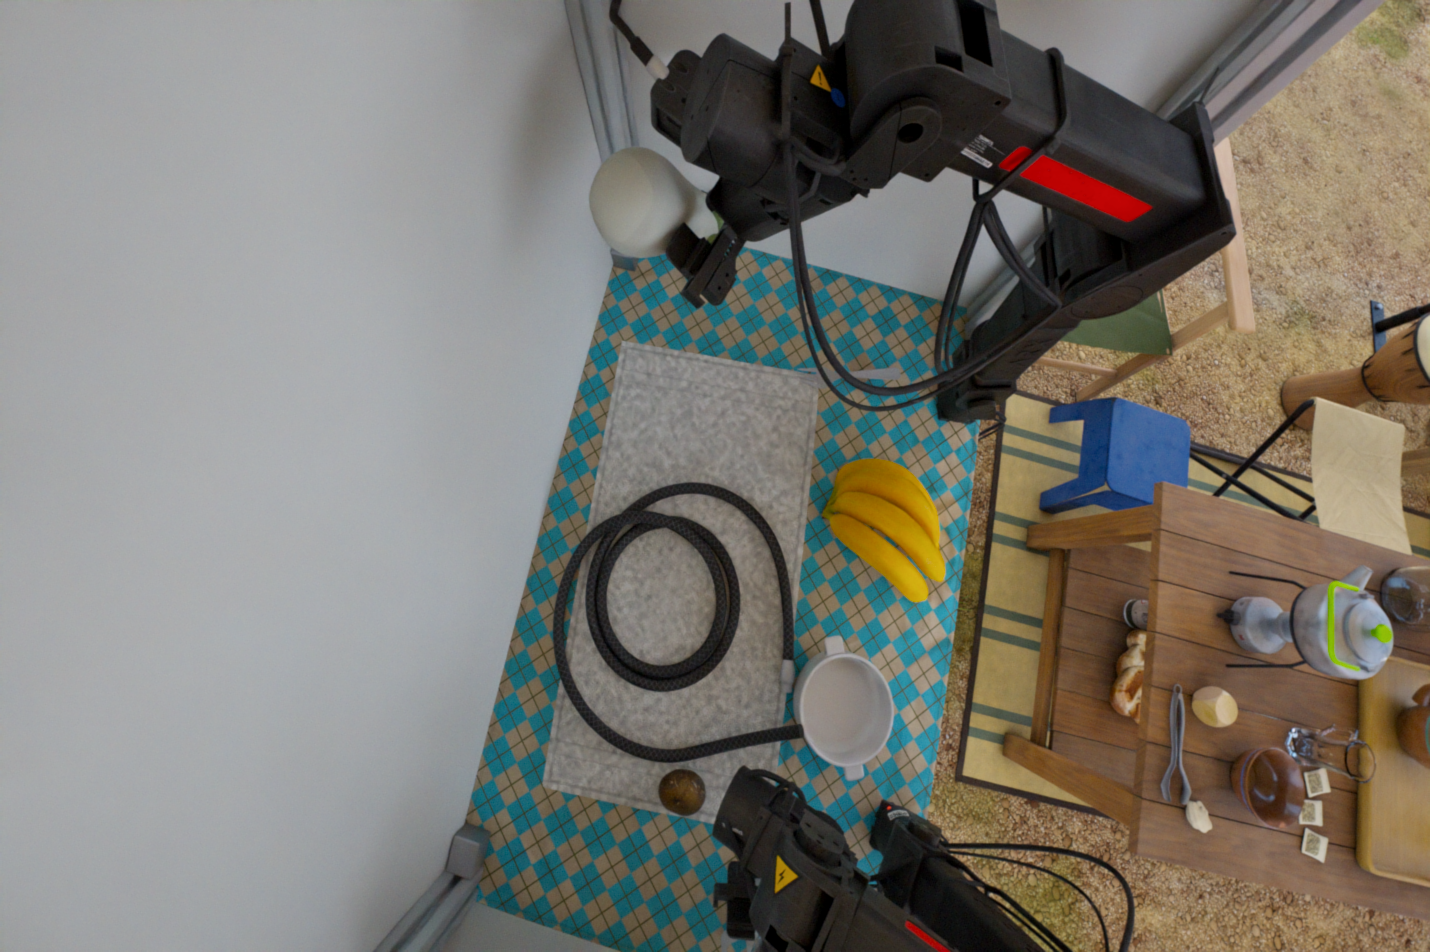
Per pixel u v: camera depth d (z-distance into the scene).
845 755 0.628
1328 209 1.716
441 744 0.524
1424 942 1.266
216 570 0.233
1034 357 0.515
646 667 0.655
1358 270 1.669
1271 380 1.586
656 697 0.661
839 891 0.328
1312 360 1.601
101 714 0.190
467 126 0.354
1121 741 1.269
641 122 0.608
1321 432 1.126
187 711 0.229
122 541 0.188
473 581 0.527
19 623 0.158
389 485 0.357
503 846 0.629
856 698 0.660
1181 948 1.276
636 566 0.692
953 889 0.454
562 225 0.560
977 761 1.368
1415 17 1.911
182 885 0.240
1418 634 0.930
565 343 0.651
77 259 0.156
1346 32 0.298
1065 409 1.491
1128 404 1.320
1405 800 0.864
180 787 0.231
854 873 0.369
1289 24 0.306
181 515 0.211
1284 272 1.663
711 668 0.655
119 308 0.172
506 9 0.364
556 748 0.648
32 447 0.154
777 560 0.681
